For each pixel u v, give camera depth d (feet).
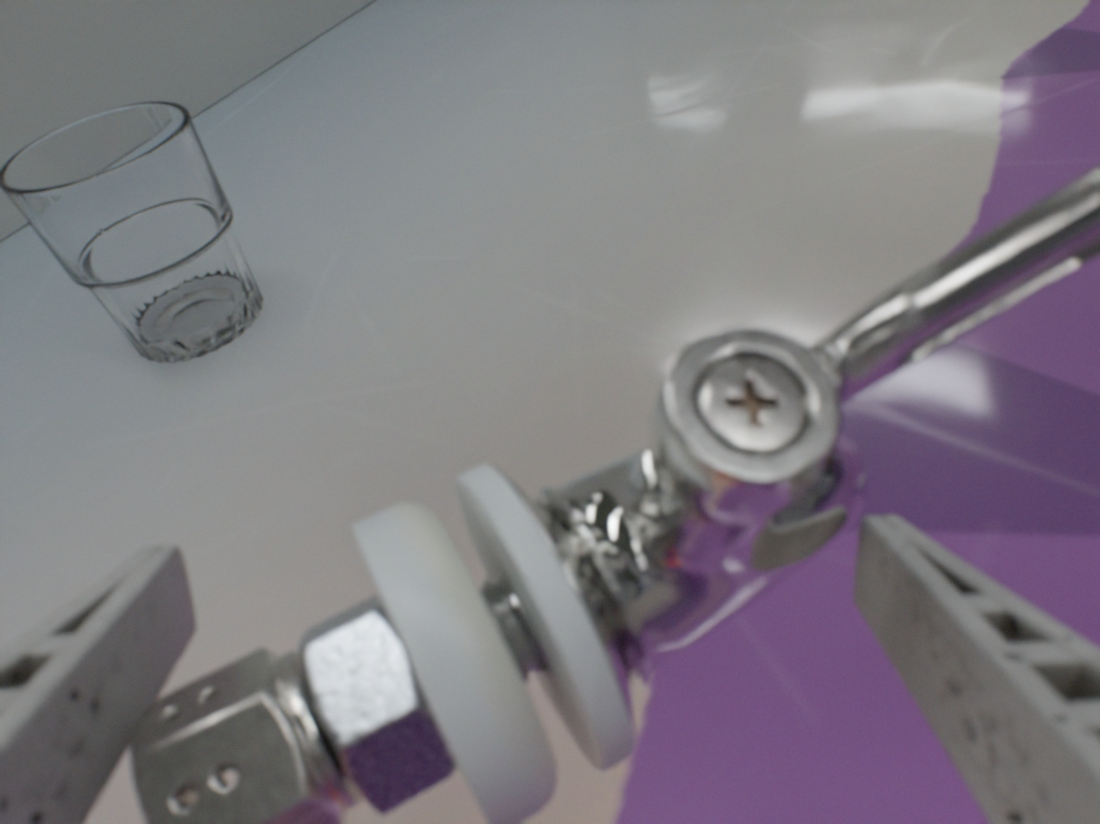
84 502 1.010
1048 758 0.203
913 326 0.209
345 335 1.171
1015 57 1.414
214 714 0.249
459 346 1.102
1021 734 0.214
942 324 0.212
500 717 0.236
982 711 0.233
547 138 1.522
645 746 0.663
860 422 0.873
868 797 0.605
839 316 1.004
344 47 2.146
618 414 0.950
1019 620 0.247
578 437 0.935
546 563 0.248
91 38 1.718
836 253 1.099
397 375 1.081
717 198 1.257
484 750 0.235
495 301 1.164
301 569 0.867
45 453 1.098
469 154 1.533
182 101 1.929
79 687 0.239
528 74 1.771
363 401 1.054
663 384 0.217
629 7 1.965
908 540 0.295
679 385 0.212
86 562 0.934
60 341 1.307
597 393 0.983
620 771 0.652
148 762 0.242
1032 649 0.231
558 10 2.046
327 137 1.720
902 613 0.283
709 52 1.676
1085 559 0.711
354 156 1.623
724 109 1.474
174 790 0.241
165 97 1.889
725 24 1.772
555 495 0.288
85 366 1.239
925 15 1.613
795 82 1.501
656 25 1.844
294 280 1.312
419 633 0.237
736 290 1.080
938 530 0.759
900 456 0.830
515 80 1.759
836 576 0.744
